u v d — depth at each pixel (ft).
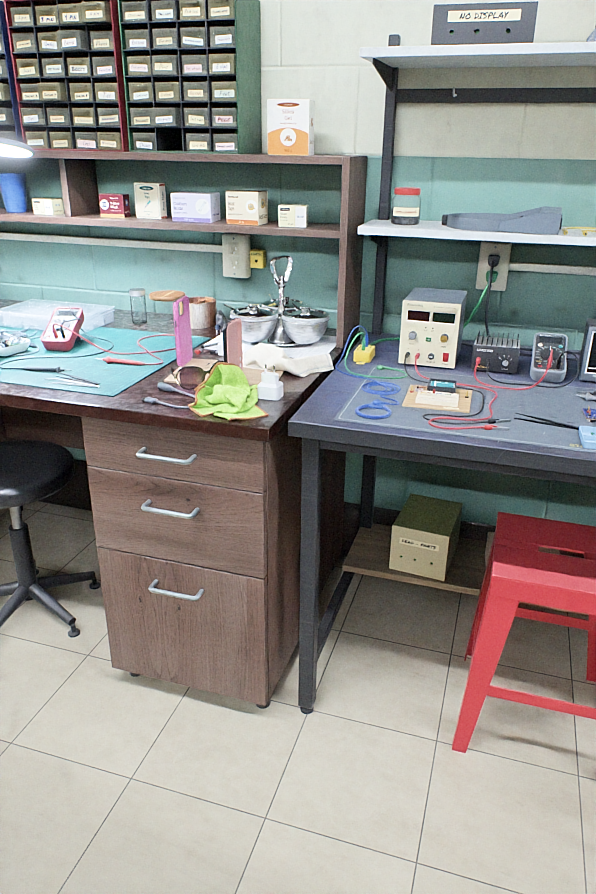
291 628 5.554
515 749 5.021
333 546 6.718
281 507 4.828
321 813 4.523
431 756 4.954
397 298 6.096
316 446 4.378
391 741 5.073
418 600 6.638
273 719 5.252
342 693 5.508
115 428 4.569
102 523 4.926
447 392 4.630
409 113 5.502
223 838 4.353
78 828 4.403
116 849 4.277
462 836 4.386
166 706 5.359
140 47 5.426
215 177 6.172
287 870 4.167
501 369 5.142
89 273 6.927
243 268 6.276
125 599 5.147
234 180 6.131
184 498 4.619
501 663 5.849
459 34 4.564
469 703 4.841
